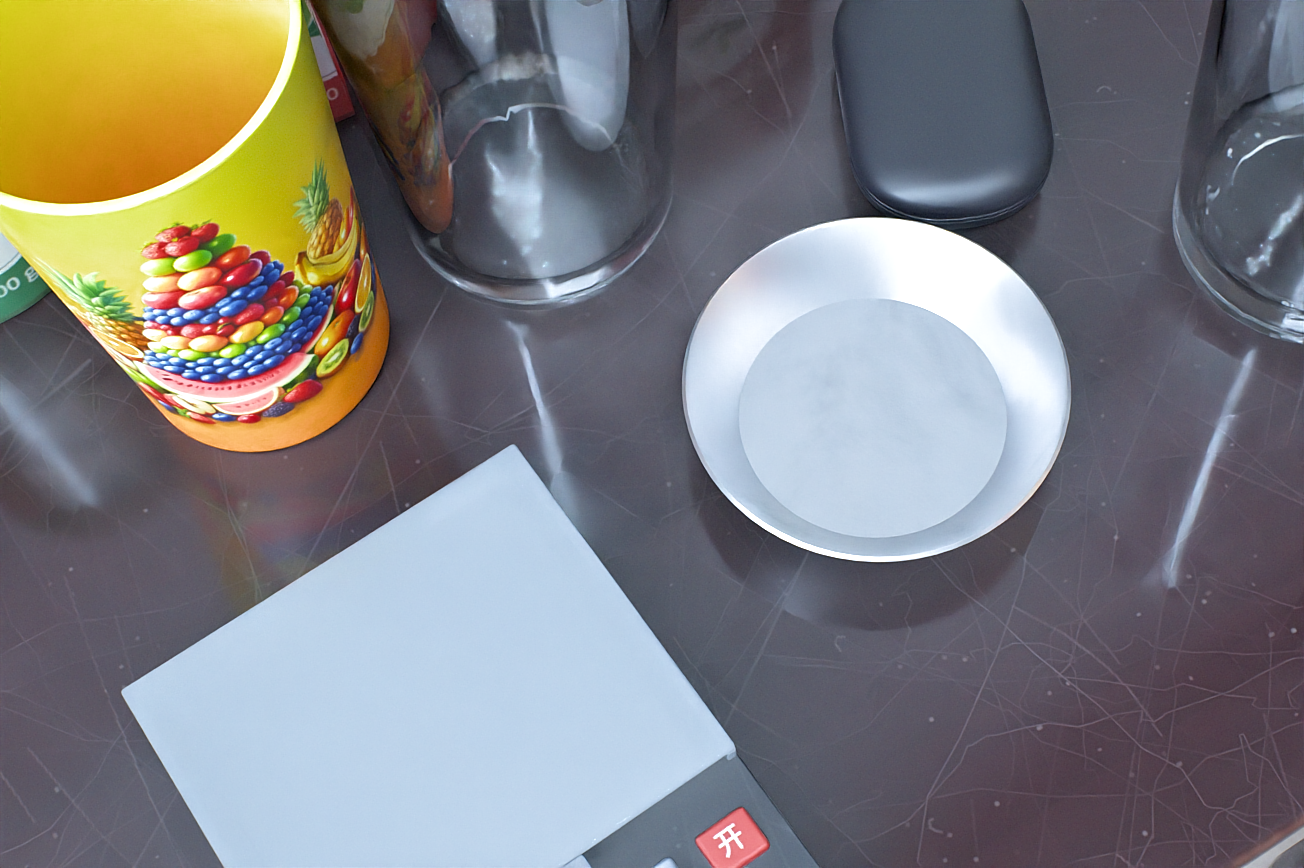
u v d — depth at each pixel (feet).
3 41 1.422
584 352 1.677
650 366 1.668
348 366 1.604
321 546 1.612
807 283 1.653
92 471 1.651
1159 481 1.600
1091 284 1.681
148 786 1.531
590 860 1.413
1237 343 1.651
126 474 1.648
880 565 1.581
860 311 1.662
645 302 1.695
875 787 1.503
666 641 1.562
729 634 1.562
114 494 1.641
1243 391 1.631
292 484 1.637
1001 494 1.552
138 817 1.521
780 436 1.616
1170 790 1.491
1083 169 1.731
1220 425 1.619
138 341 1.455
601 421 1.648
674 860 1.410
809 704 1.534
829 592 1.573
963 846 1.481
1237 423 1.619
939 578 1.574
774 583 1.579
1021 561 1.576
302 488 1.635
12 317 1.713
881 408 1.622
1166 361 1.647
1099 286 1.680
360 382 1.641
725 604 1.573
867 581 1.575
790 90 1.782
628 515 1.610
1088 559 1.574
